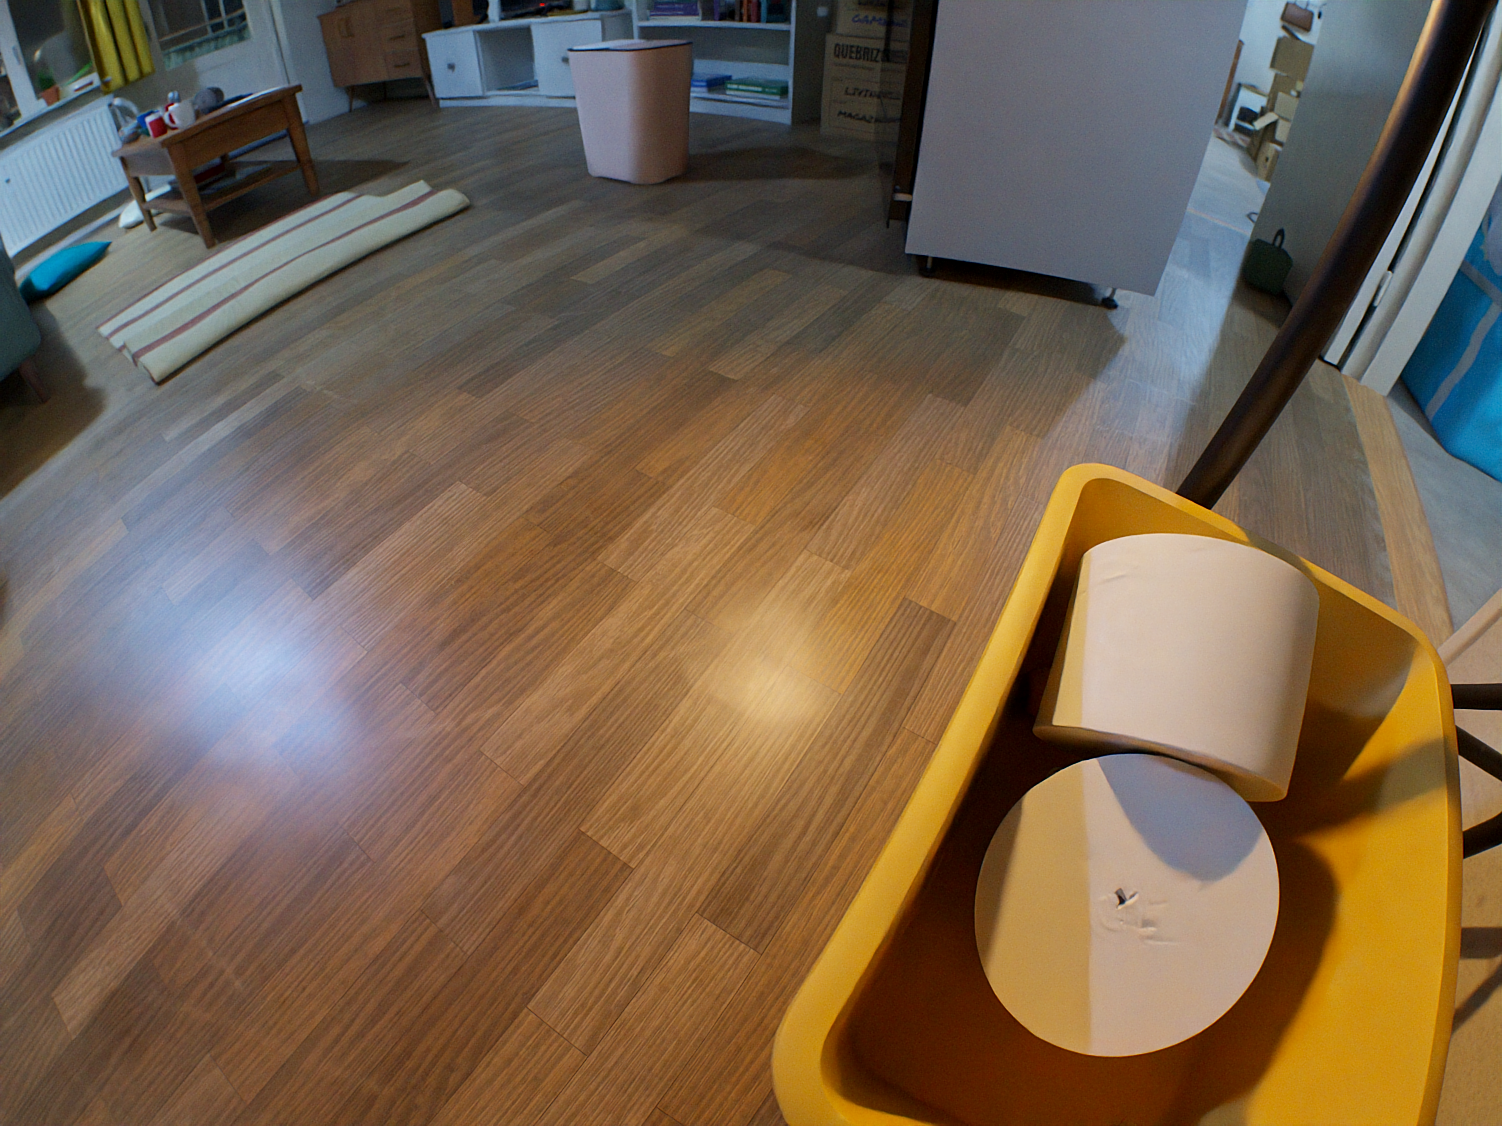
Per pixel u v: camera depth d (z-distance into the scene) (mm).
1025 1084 262
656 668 652
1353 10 923
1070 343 1111
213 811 520
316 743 580
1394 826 221
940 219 1139
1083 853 238
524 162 1919
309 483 840
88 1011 360
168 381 1076
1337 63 1065
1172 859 222
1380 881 211
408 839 525
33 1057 308
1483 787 406
